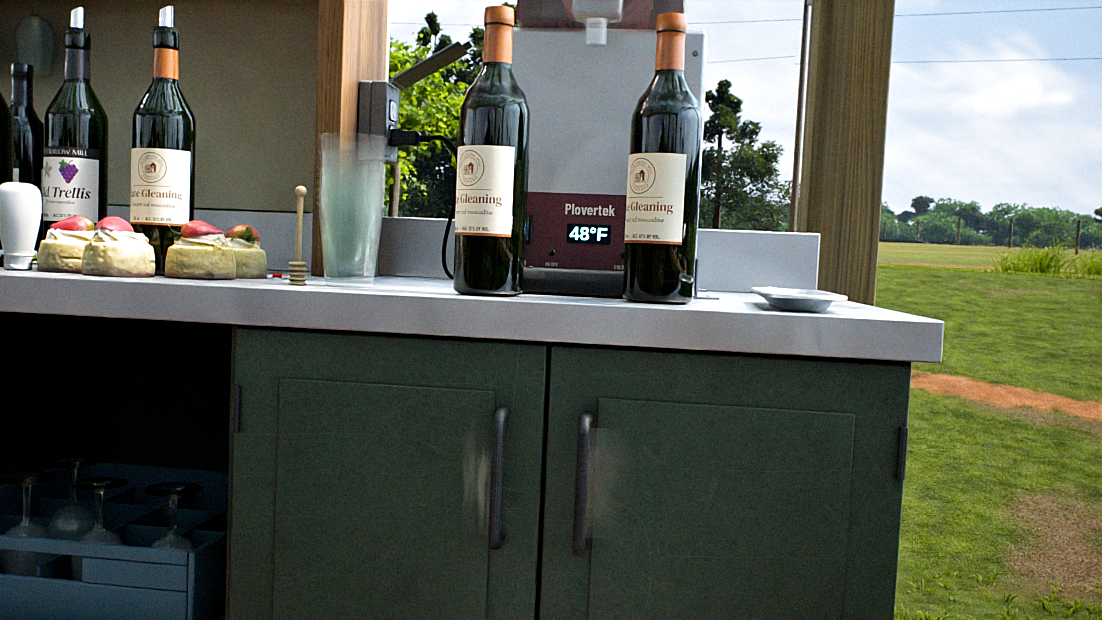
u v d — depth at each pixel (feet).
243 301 3.342
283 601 3.416
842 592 3.162
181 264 3.717
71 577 4.044
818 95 6.295
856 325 3.081
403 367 3.317
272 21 5.457
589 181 4.043
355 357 3.337
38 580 3.803
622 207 4.030
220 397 5.689
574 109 4.033
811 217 6.348
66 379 5.390
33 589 3.807
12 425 4.957
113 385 5.772
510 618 3.322
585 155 4.039
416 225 5.422
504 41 3.360
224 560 3.978
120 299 3.401
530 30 4.040
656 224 3.313
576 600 3.288
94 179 4.072
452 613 3.338
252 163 5.524
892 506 3.133
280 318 3.329
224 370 5.675
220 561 3.941
